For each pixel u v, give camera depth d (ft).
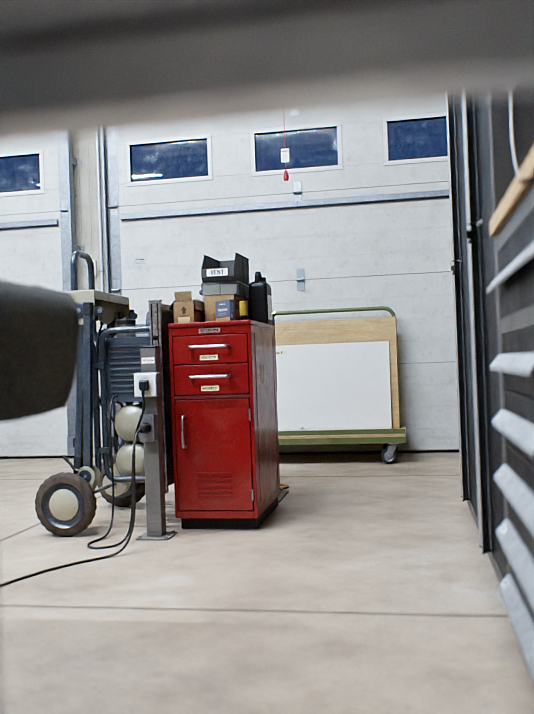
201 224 18.426
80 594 7.402
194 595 7.235
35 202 19.197
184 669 5.475
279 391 17.424
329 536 9.471
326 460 16.762
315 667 5.425
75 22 1.157
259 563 8.310
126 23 1.166
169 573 8.039
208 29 1.148
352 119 17.782
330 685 5.115
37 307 4.406
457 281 9.733
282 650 5.769
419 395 17.500
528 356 4.234
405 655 5.584
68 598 7.286
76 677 5.403
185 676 5.351
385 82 1.102
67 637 6.220
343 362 17.238
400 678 5.186
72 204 18.939
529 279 4.361
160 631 6.282
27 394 4.310
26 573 8.248
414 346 17.521
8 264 19.326
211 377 9.878
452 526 9.779
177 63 1.157
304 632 6.136
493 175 5.900
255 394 10.066
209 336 10.020
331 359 17.296
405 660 5.492
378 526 9.937
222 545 9.203
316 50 1.116
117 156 18.810
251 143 18.189
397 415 16.938
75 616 6.745
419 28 1.088
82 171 19.235
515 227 4.810
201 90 1.150
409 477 13.939
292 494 12.590
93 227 19.181
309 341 17.458
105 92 1.180
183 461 10.081
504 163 5.885
